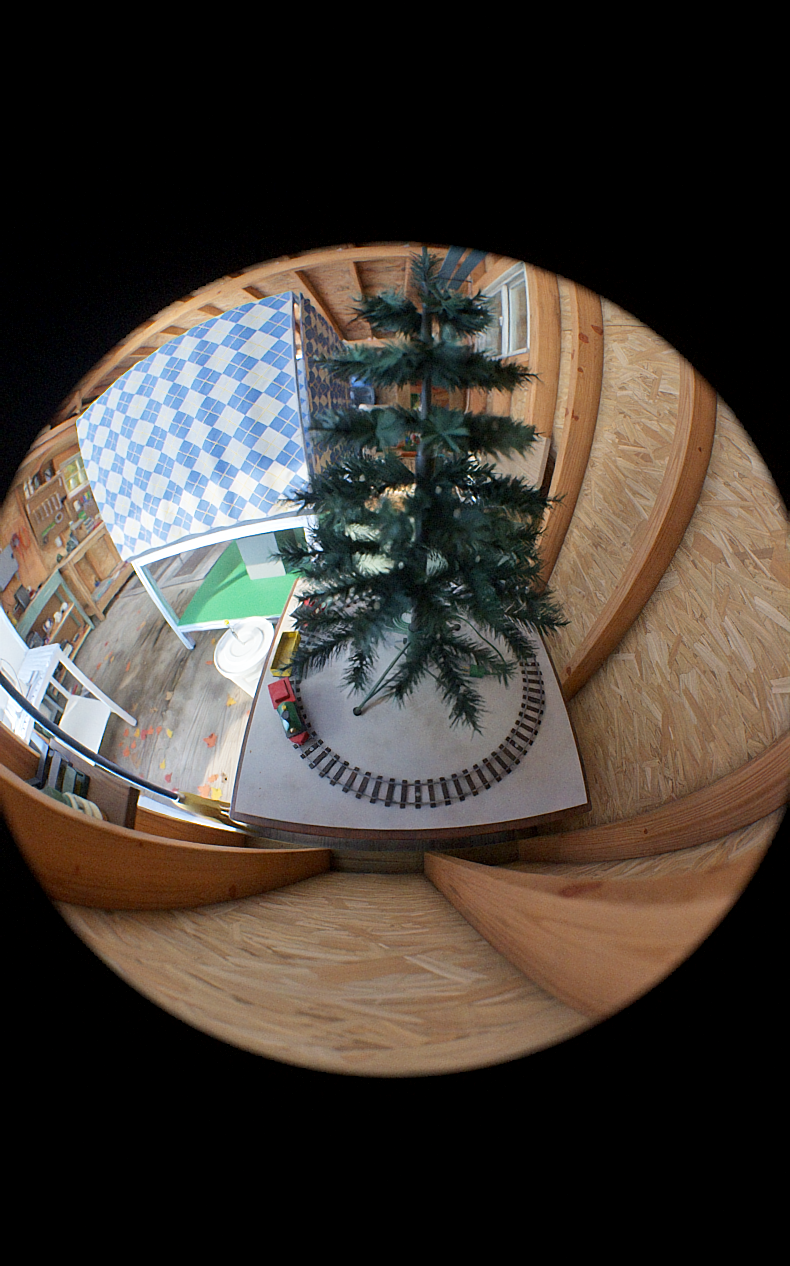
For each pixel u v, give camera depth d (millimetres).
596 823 528
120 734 1091
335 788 462
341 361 153
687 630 307
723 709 207
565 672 671
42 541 787
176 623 1299
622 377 202
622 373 192
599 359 215
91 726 865
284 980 85
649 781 377
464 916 263
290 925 214
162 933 77
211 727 1178
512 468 814
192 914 147
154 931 72
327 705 567
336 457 1118
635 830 312
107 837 101
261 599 1388
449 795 452
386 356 136
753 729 125
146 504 671
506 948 127
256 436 602
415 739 521
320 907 320
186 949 74
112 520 672
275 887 390
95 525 1433
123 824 147
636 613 450
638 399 208
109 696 1249
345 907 339
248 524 891
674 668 347
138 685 1316
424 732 530
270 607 1344
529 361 437
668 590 350
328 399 801
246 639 1143
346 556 343
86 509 1339
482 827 419
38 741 447
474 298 65
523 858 760
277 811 429
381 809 440
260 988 64
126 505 648
